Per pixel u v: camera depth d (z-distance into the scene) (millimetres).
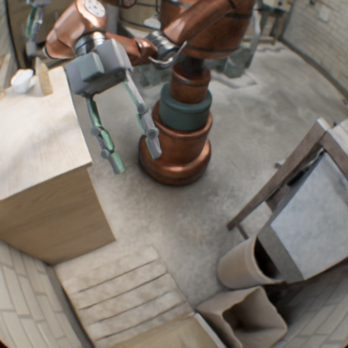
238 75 2477
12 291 516
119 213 1408
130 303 1006
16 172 514
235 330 1029
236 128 1994
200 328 681
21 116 630
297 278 644
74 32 283
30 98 684
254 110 2196
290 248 661
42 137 593
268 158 1850
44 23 1567
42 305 689
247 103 2244
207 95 1198
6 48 1305
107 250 1259
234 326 1061
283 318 873
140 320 958
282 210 710
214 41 739
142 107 321
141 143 1514
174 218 1444
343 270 633
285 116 2245
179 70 1046
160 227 1396
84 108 1891
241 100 2256
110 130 1782
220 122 2006
